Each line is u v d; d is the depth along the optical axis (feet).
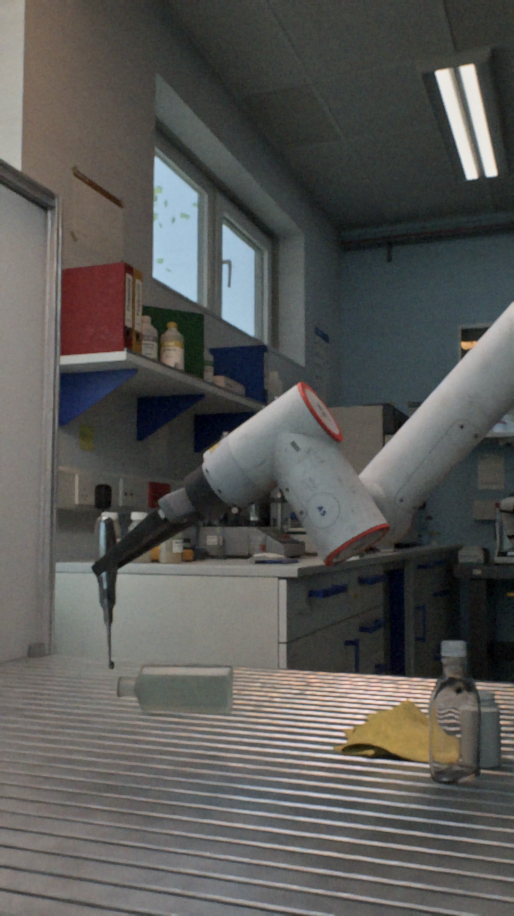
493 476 16.621
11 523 6.073
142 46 9.727
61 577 7.342
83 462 8.324
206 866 2.378
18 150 7.513
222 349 11.006
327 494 2.893
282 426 2.984
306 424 2.960
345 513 2.866
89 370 7.791
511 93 12.366
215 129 11.703
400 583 11.792
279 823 2.723
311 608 7.262
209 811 2.836
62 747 3.674
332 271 17.357
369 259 17.826
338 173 15.138
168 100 10.717
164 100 10.718
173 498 3.096
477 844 2.550
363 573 9.082
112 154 9.016
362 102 12.623
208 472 3.095
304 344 15.396
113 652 7.115
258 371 10.829
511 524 13.445
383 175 15.226
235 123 12.423
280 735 3.880
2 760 3.473
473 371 3.033
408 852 2.485
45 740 3.776
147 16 9.865
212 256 13.133
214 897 2.185
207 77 11.485
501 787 3.111
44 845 2.533
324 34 10.896
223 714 4.305
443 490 16.939
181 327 9.142
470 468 16.791
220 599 6.822
